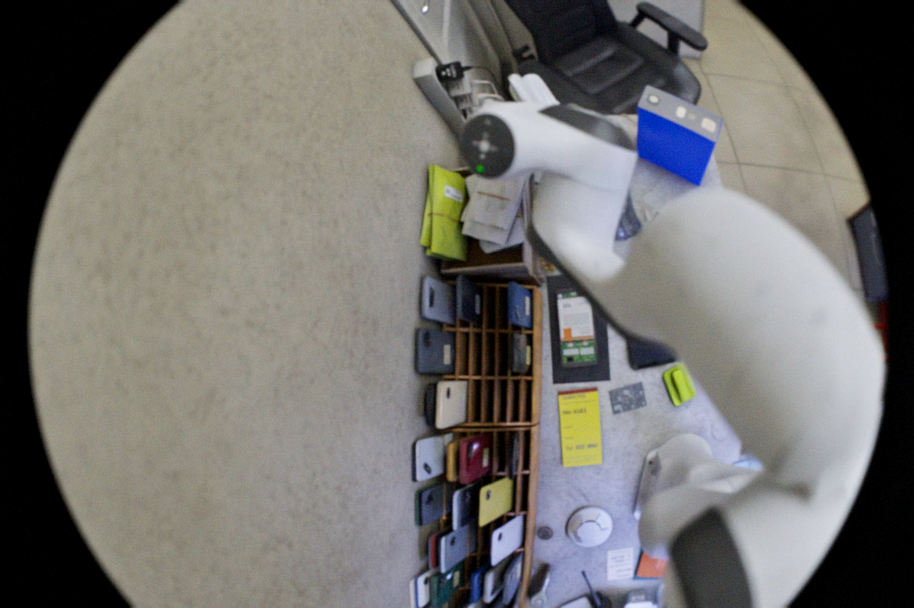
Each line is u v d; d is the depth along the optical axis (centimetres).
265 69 31.7
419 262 68.6
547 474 81.1
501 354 78.1
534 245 42.2
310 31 37.0
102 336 18.6
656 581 67.7
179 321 26.0
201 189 27.2
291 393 38.9
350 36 45.3
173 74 20.8
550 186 37.9
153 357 23.3
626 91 107.5
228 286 31.2
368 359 53.2
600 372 79.6
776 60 120.4
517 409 80.5
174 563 21.0
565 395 81.2
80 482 14.6
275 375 36.8
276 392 36.8
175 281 25.5
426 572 62.8
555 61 116.7
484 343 75.4
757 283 13.2
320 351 43.8
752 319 13.1
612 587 71.3
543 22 99.3
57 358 14.4
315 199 42.6
